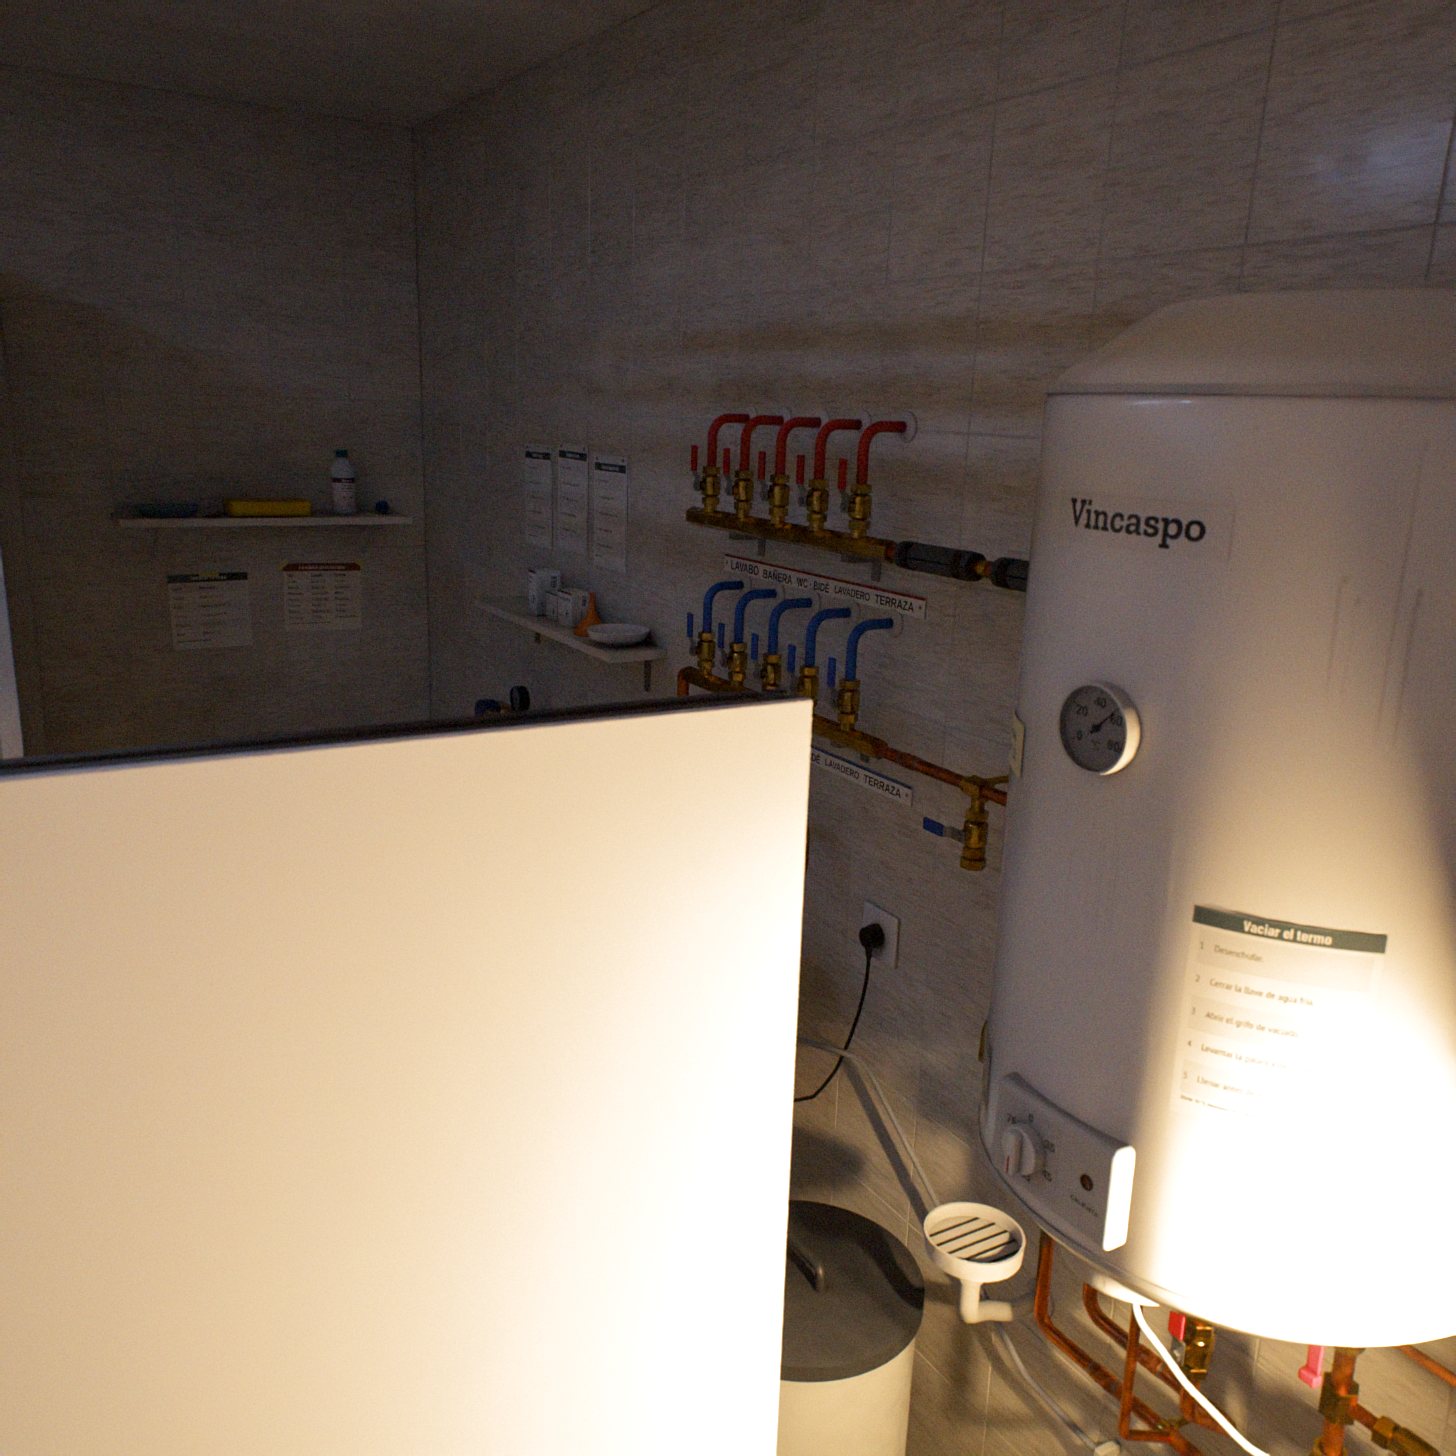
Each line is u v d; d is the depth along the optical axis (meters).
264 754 0.590
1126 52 1.441
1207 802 0.886
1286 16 1.275
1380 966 0.868
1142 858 0.925
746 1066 0.777
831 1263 1.795
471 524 3.385
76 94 3.059
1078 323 1.535
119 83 3.097
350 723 3.731
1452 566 0.802
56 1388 0.612
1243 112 1.324
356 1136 0.658
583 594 2.698
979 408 1.693
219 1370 0.651
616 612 2.692
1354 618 0.821
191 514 3.284
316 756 0.602
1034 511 1.045
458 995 0.668
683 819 0.713
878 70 1.802
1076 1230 1.019
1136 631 0.904
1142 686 0.906
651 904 0.715
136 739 3.446
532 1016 0.693
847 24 1.850
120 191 3.145
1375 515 0.804
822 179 1.936
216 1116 0.619
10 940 0.555
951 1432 1.976
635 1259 0.768
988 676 1.729
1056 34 1.523
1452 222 1.159
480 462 3.281
